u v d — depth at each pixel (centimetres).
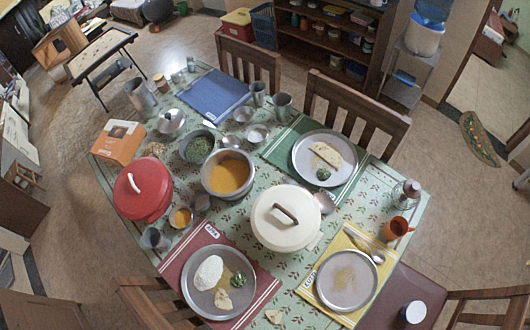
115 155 85.8
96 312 122.1
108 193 87.3
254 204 68.0
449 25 125.0
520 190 137.3
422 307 70.9
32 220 151.6
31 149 193.3
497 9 248.6
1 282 121.5
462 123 179.2
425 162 163.9
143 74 240.1
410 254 131.6
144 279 64.2
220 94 108.2
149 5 289.4
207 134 92.7
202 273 66.9
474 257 120.8
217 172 81.6
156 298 130.0
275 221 63.1
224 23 248.6
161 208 74.0
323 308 60.7
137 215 69.4
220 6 335.9
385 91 187.7
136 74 257.3
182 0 327.3
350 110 84.5
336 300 61.5
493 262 114.8
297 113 99.3
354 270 65.5
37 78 346.1
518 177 143.9
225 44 108.5
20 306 63.4
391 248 68.2
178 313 124.9
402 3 140.7
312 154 87.4
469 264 119.3
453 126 179.0
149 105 100.1
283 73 225.6
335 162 84.0
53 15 339.2
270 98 105.1
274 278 66.8
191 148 89.9
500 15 240.2
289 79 220.3
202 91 110.7
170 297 130.5
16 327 49.3
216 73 117.0
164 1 296.2
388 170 82.4
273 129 95.9
